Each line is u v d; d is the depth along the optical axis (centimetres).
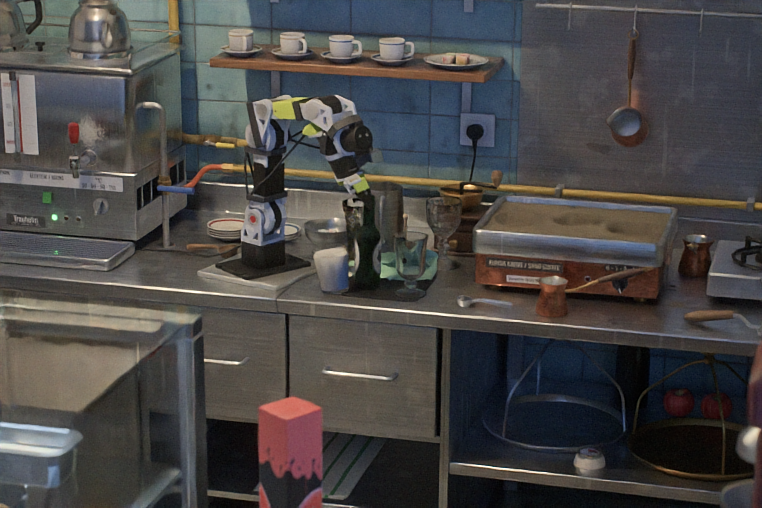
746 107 420.8
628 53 415.7
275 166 401.0
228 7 446.2
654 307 391.5
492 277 399.0
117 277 409.0
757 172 424.9
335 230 435.0
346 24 439.8
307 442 261.2
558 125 433.6
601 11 417.9
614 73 426.2
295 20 442.8
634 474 395.7
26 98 422.2
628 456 405.1
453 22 432.8
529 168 438.8
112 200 424.9
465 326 385.8
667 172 430.4
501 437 410.8
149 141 428.3
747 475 393.7
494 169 441.6
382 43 419.2
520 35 429.6
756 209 423.8
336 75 444.5
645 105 426.7
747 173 425.5
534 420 424.3
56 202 428.8
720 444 411.4
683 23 418.5
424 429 396.7
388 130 445.5
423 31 435.4
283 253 411.2
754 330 377.5
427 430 396.6
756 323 381.8
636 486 391.5
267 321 398.3
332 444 446.6
